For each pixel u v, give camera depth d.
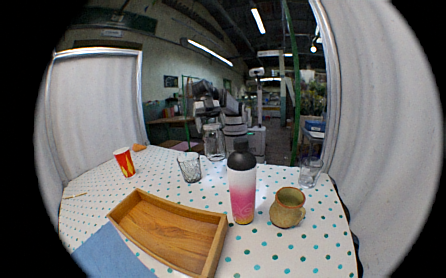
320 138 0.827
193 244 0.162
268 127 4.515
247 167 0.176
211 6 2.624
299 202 0.218
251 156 0.186
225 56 4.975
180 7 1.765
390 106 0.083
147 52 1.617
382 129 0.114
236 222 0.227
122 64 0.482
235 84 6.479
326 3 0.135
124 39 0.953
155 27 1.458
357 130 0.213
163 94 2.381
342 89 0.272
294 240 0.167
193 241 0.169
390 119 0.087
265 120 6.226
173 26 1.924
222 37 4.491
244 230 0.213
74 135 0.214
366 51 0.102
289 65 7.346
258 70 0.983
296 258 0.124
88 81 0.252
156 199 0.233
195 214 0.218
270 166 0.486
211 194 0.336
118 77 0.490
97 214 0.125
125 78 0.555
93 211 0.123
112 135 0.533
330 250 0.111
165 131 2.595
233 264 0.131
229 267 0.124
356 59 0.159
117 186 0.291
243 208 0.203
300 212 0.193
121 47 1.345
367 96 0.153
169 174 0.433
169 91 2.538
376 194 0.098
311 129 1.035
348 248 0.091
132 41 1.149
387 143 0.097
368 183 0.142
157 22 1.422
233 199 0.204
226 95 0.614
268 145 2.648
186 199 0.307
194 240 0.172
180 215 0.233
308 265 0.100
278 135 3.398
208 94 0.418
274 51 3.387
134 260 0.077
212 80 4.297
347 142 0.273
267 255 0.145
